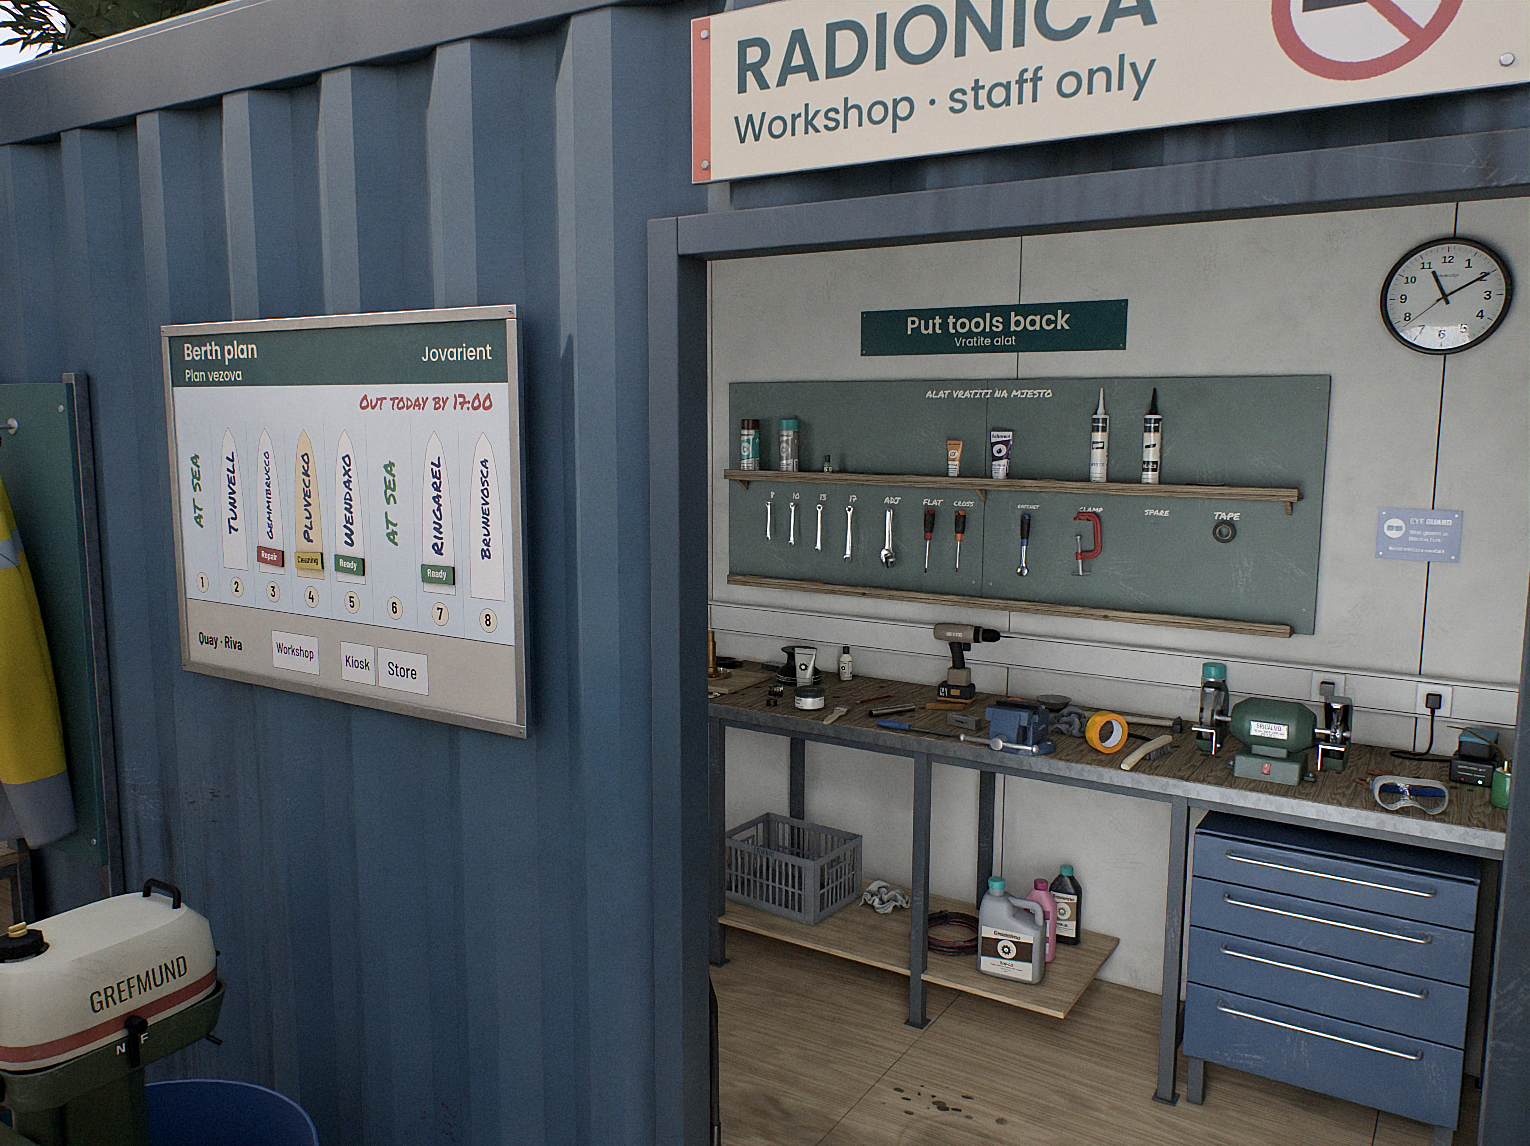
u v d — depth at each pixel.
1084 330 3.635
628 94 1.578
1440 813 2.768
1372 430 3.248
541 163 1.703
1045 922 3.476
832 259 4.073
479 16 1.683
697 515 1.624
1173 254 3.475
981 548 3.875
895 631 4.052
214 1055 2.362
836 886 4.135
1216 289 3.422
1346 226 3.227
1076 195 1.259
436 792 1.974
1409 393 3.191
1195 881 3.048
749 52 1.440
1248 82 1.149
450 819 1.963
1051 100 1.252
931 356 3.917
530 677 1.774
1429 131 1.102
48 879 2.720
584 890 1.776
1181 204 1.204
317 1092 2.217
